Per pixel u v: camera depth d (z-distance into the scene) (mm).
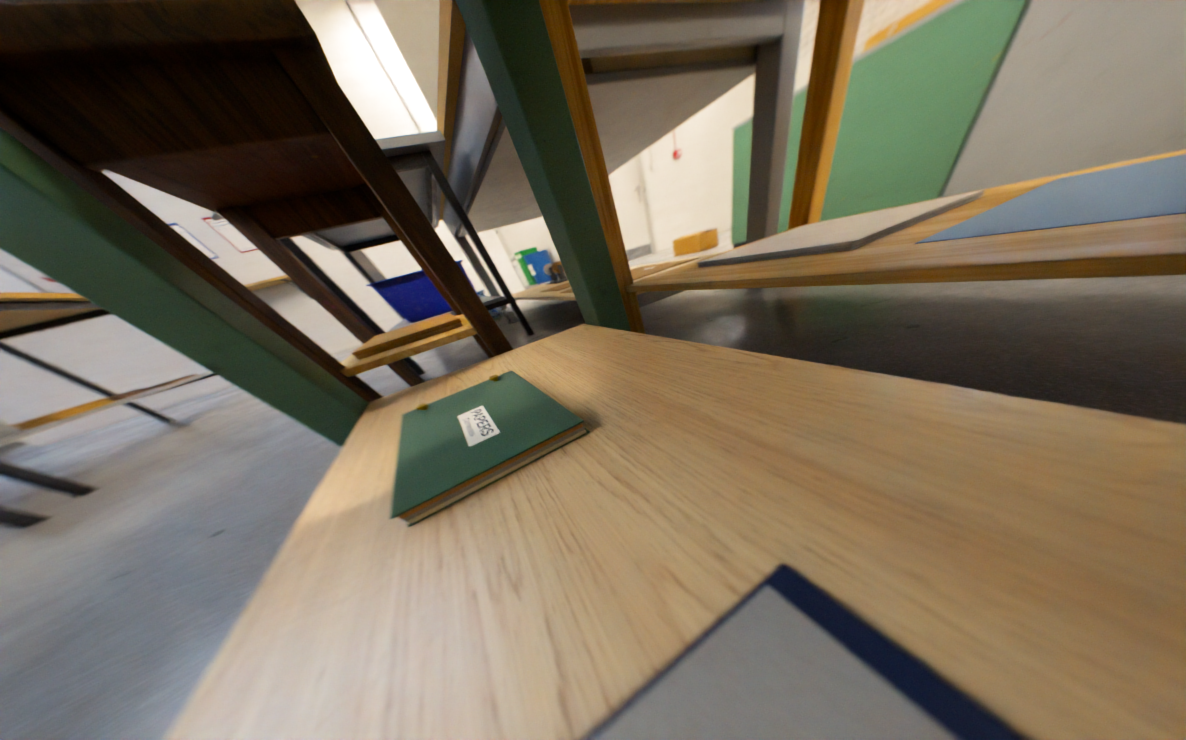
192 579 402
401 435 285
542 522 162
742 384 235
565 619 115
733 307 876
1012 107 957
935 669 80
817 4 2924
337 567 172
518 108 339
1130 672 72
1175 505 98
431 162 852
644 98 700
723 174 3993
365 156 392
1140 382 292
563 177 389
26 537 703
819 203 806
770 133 755
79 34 265
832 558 110
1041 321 423
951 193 1161
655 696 88
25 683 319
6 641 388
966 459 131
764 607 101
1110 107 843
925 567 101
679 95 739
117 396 1306
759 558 117
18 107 281
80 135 302
